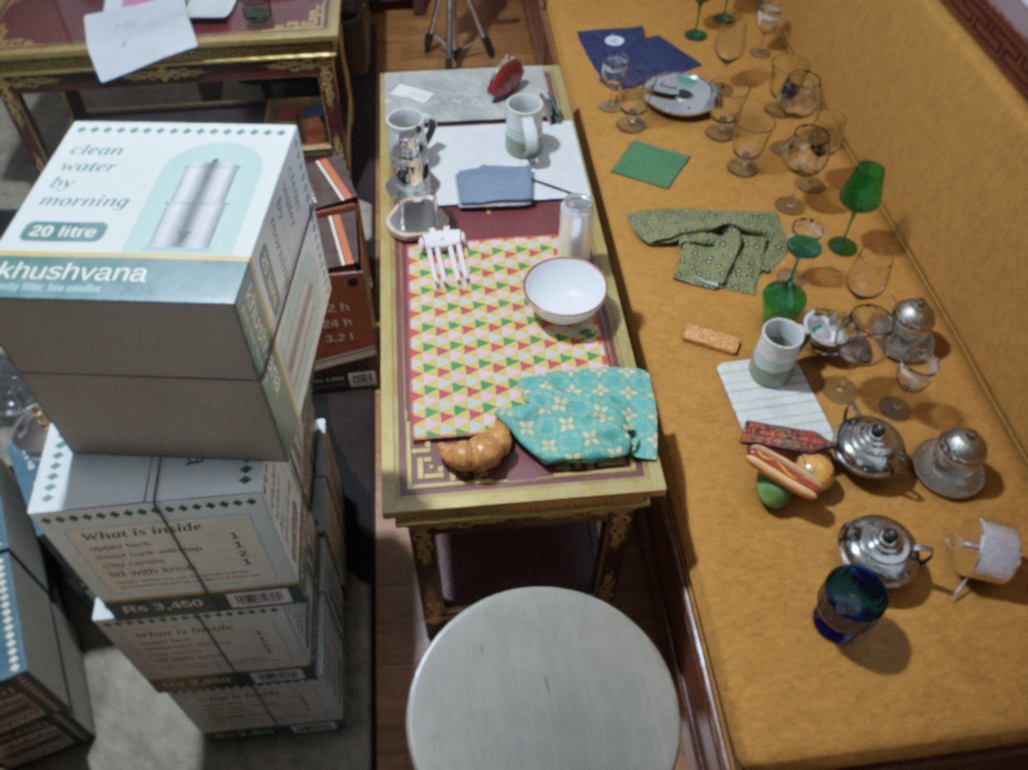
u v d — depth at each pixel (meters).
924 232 1.976
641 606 1.969
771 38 2.719
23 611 1.563
